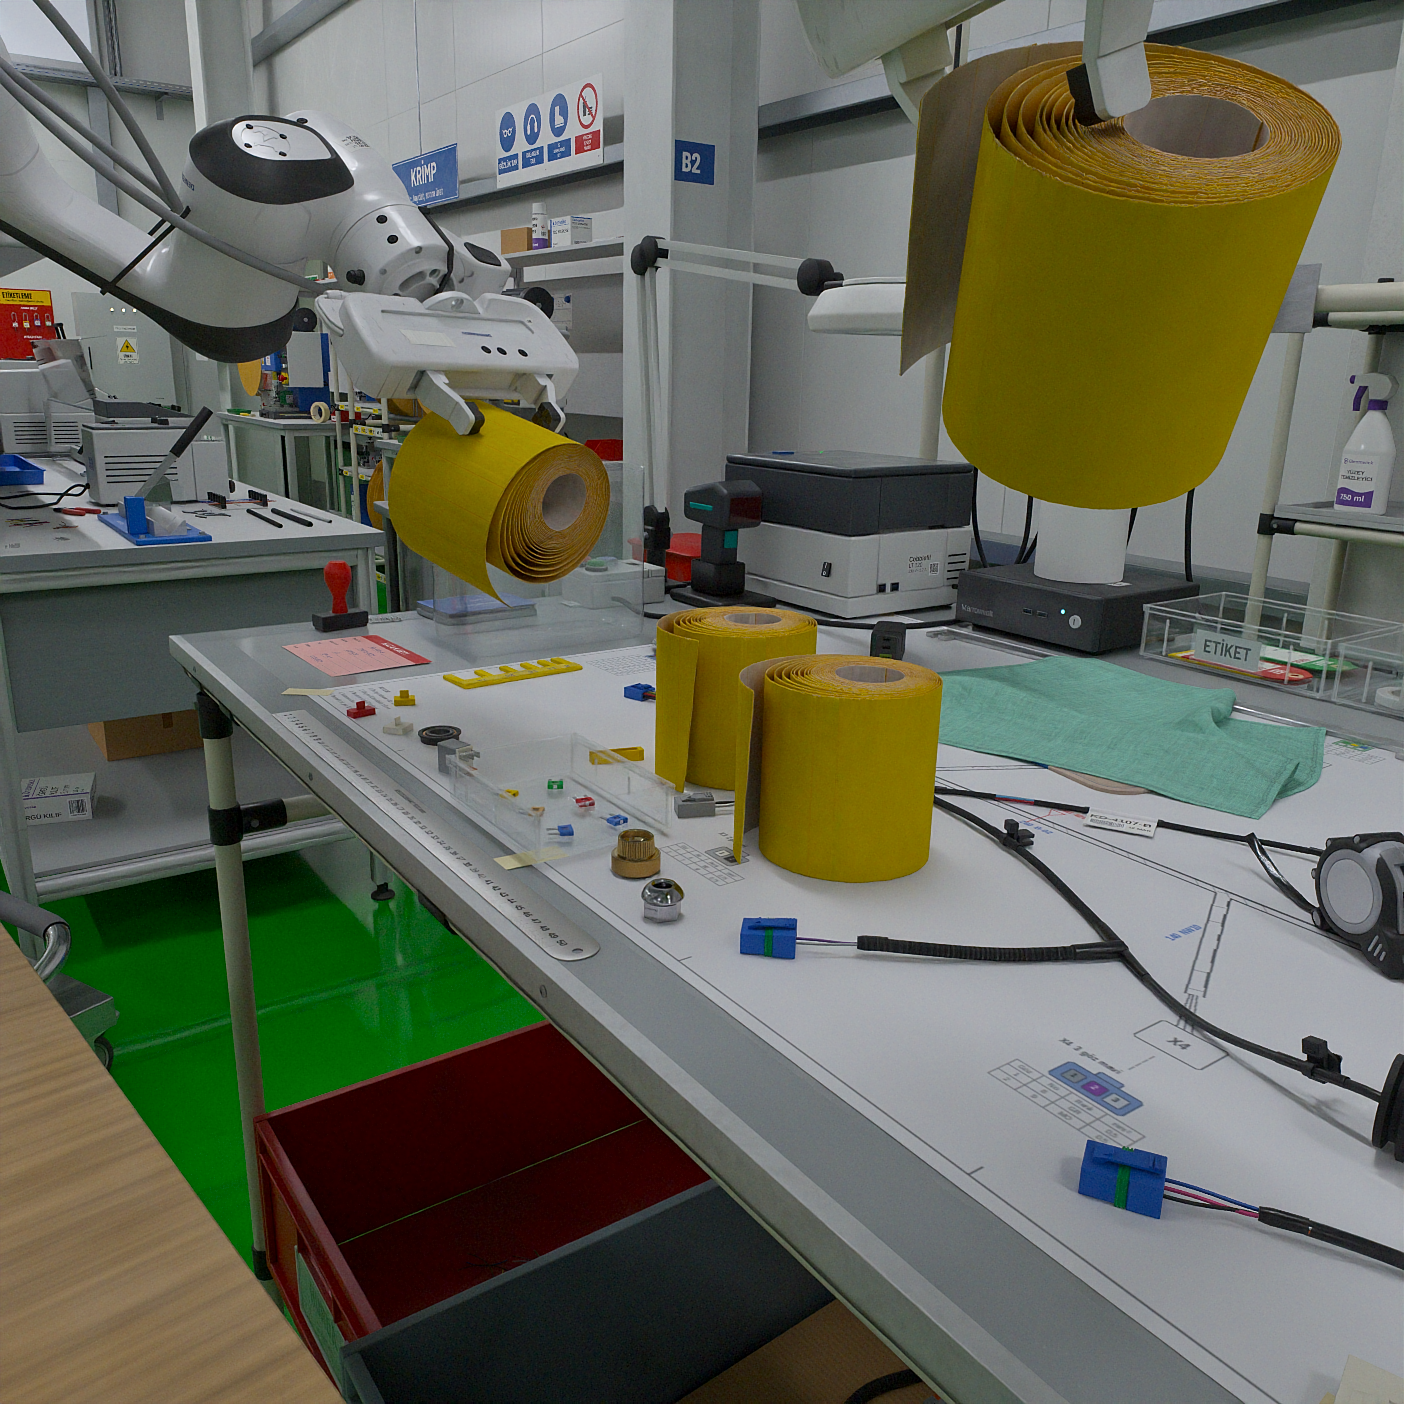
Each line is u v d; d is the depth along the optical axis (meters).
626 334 4.233
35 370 4.054
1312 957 0.623
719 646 0.823
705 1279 1.182
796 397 4.303
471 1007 2.287
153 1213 0.664
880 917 0.658
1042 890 0.697
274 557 2.407
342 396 8.183
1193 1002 0.576
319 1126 1.384
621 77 4.932
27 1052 0.814
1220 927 0.655
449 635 1.315
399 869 0.755
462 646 1.266
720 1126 0.475
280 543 2.395
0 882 2.781
